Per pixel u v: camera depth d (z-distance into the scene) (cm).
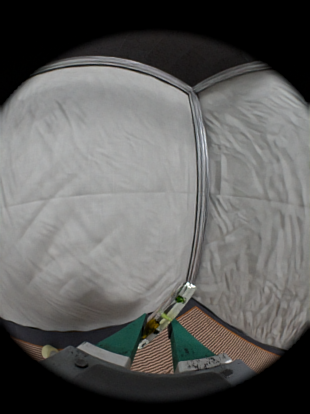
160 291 24.5
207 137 20.3
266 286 10.7
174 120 17.4
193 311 24.2
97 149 12.0
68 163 10.3
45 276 9.7
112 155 13.4
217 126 17.0
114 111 11.3
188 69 33.4
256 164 12.7
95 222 13.9
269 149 9.2
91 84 6.5
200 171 22.3
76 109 7.9
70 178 11.0
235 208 18.6
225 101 11.9
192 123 20.3
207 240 25.4
